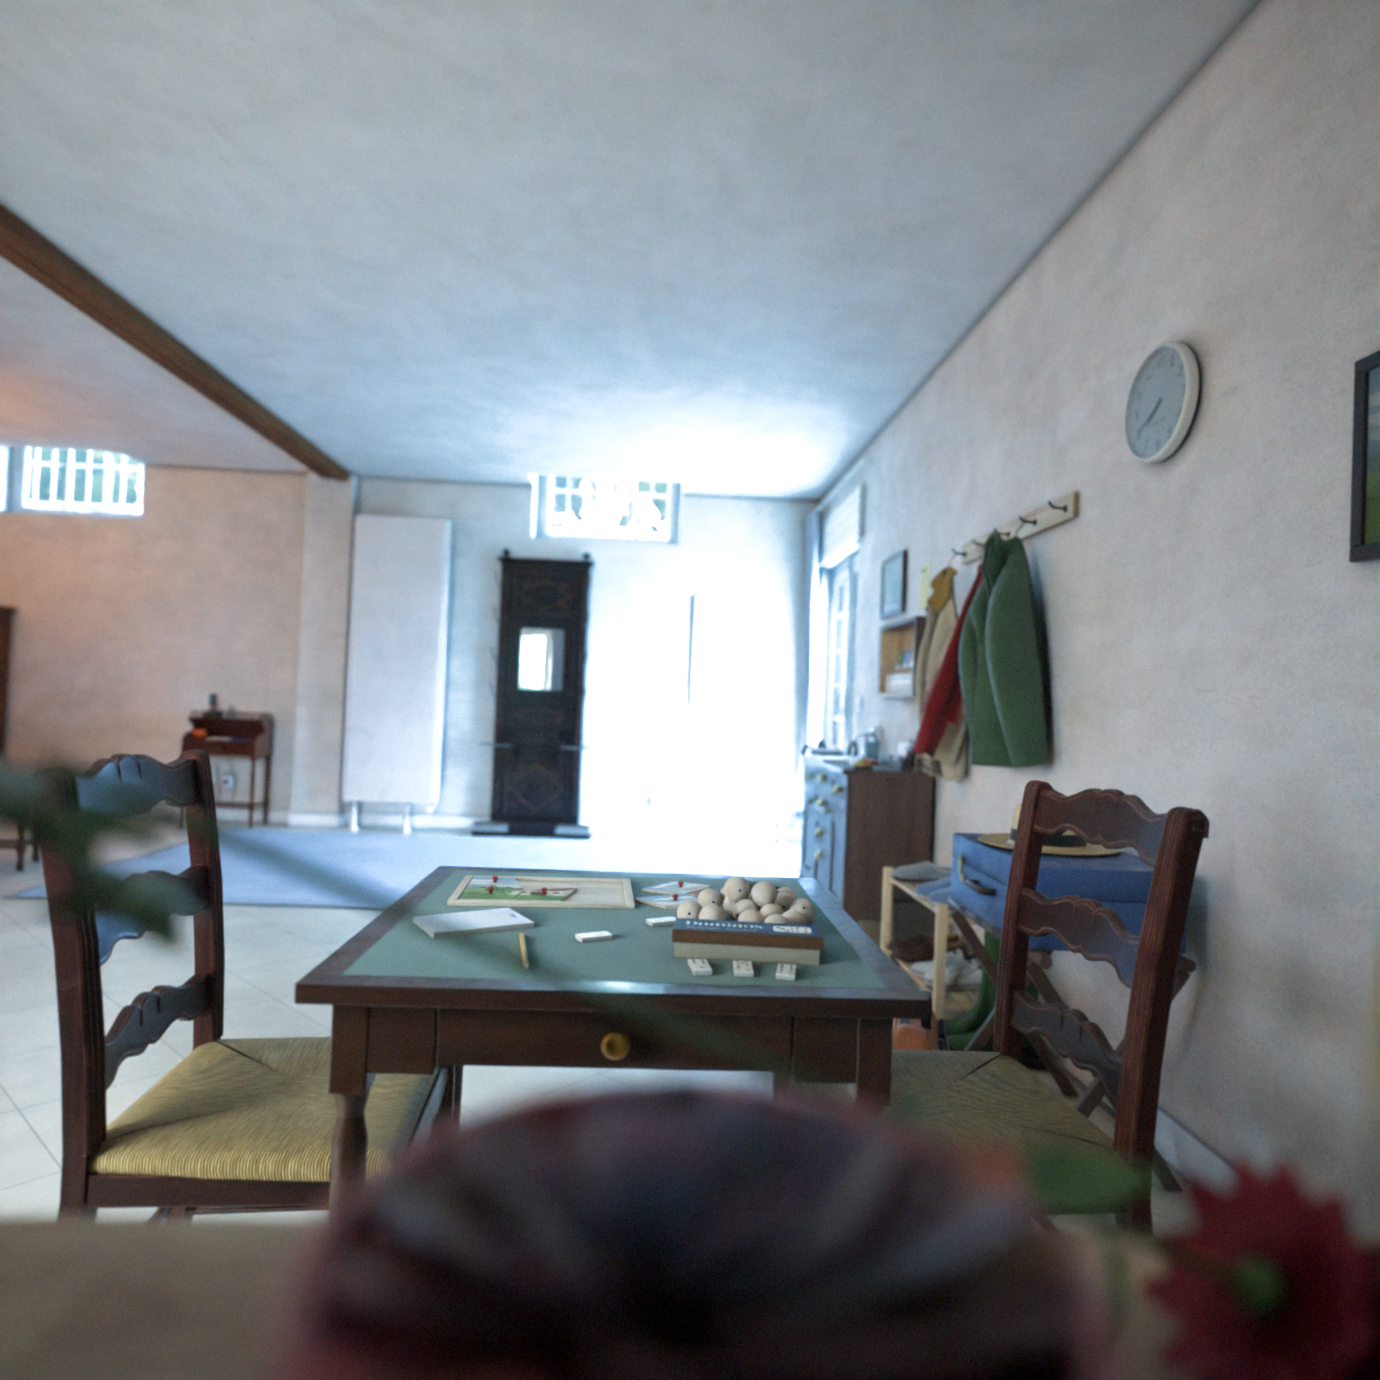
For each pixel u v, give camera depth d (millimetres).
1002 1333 151
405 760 6826
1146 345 2481
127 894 281
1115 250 2673
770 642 7179
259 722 6923
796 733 7179
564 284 3623
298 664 6876
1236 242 2110
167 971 3332
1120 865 2125
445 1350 159
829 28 2198
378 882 4986
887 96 2433
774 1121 201
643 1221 173
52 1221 351
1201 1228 315
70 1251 333
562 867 5646
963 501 3888
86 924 1167
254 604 6983
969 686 3231
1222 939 2055
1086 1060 1409
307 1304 161
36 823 249
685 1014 1093
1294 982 1826
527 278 3584
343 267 3555
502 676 6991
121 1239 342
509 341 4231
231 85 2499
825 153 2695
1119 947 1355
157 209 3175
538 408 5201
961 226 3068
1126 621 2524
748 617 7161
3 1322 295
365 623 6826
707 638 7142
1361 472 1677
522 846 6364
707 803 7136
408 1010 1076
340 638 6894
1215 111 2213
